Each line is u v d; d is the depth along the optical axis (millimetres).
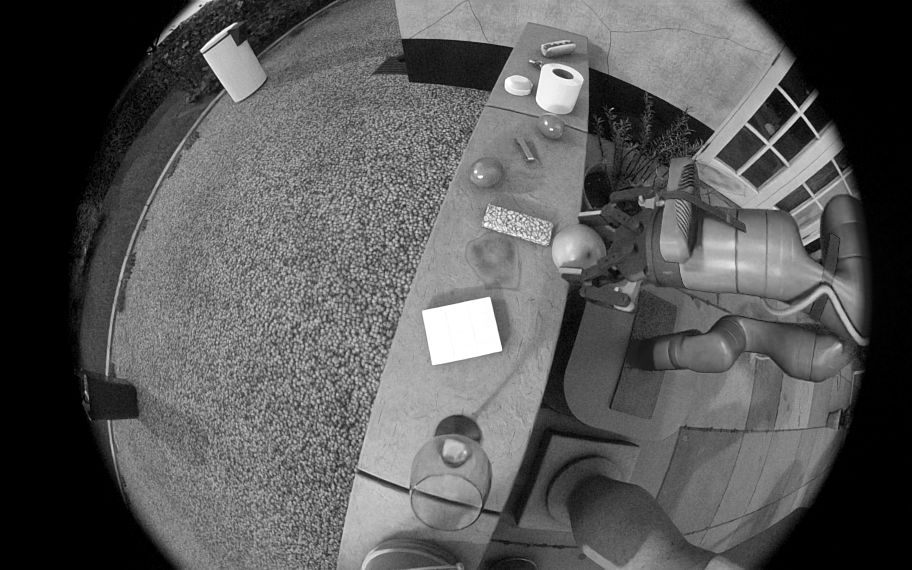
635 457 771
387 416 401
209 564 477
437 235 475
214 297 920
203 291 928
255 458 755
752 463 766
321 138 1121
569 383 655
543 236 457
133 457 599
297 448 780
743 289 138
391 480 373
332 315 904
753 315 990
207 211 1044
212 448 743
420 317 440
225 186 1080
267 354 865
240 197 1051
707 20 338
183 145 1251
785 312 100
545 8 646
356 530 342
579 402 642
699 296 1018
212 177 1110
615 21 587
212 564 487
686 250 140
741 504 693
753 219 119
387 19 1546
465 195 495
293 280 937
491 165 450
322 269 946
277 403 820
